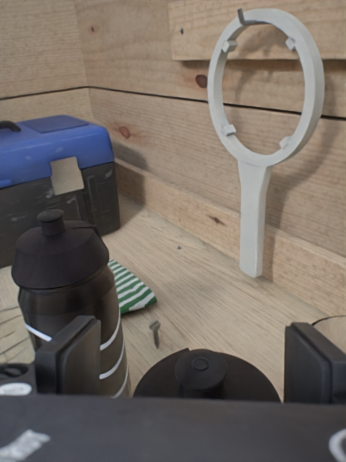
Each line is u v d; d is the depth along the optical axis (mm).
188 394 136
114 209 662
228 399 141
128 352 413
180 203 643
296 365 115
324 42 342
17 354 392
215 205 569
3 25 753
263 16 347
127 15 645
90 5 747
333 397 90
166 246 615
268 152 468
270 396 145
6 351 394
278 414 55
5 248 585
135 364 397
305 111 337
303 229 458
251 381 150
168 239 635
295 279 466
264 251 498
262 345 406
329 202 416
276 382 363
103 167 622
